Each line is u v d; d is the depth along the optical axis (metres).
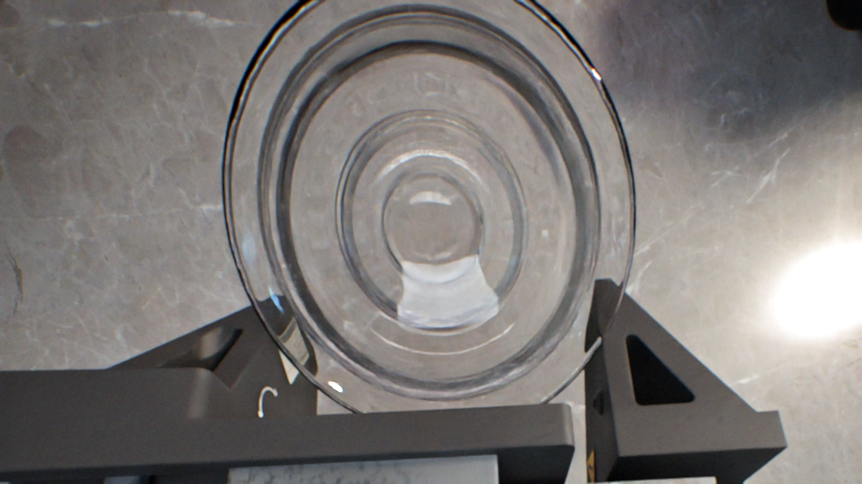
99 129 0.296
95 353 0.289
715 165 0.331
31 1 0.296
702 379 0.110
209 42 0.304
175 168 0.299
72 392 0.082
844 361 0.333
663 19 0.332
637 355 0.118
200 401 0.082
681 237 0.327
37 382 0.082
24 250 0.289
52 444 0.079
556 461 0.084
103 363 0.289
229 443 0.078
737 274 0.329
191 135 0.300
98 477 0.081
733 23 0.336
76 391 0.082
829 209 0.337
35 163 0.292
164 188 0.297
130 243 0.294
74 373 0.083
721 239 0.329
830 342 0.332
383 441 0.078
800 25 0.340
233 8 0.306
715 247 0.328
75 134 0.295
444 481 0.078
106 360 0.289
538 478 0.090
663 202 0.327
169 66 0.301
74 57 0.297
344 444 0.078
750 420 0.106
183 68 0.302
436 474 0.079
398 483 0.078
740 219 0.331
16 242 0.289
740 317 0.328
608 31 0.328
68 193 0.292
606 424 0.113
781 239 0.333
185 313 0.295
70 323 0.289
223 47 0.305
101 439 0.079
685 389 0.110
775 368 0.328
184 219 0.297
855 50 0.343
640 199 0.325
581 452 0.313
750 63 0.336
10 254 0.288
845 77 0.342
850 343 0.334
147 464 0.077
